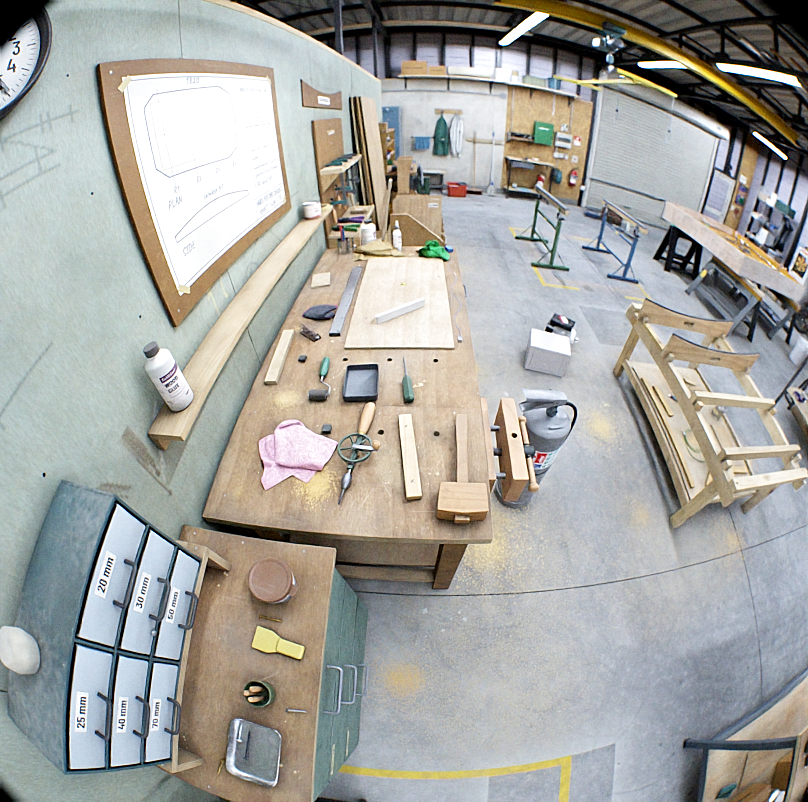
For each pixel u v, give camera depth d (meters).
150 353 0.562
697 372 2.120
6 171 0.138
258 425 1.033
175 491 0.740
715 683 0.874
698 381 2.042
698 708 0.816
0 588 0.195
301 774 0.392
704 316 3.066
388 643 1.276
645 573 1.381
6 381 0.259
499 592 1.411
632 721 0.891
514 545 1.557
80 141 0.260
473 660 1.213
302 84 1.090
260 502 0.862
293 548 0.733
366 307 1.422
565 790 0.721
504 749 0.920
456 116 4.585
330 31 2.767
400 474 0.918
